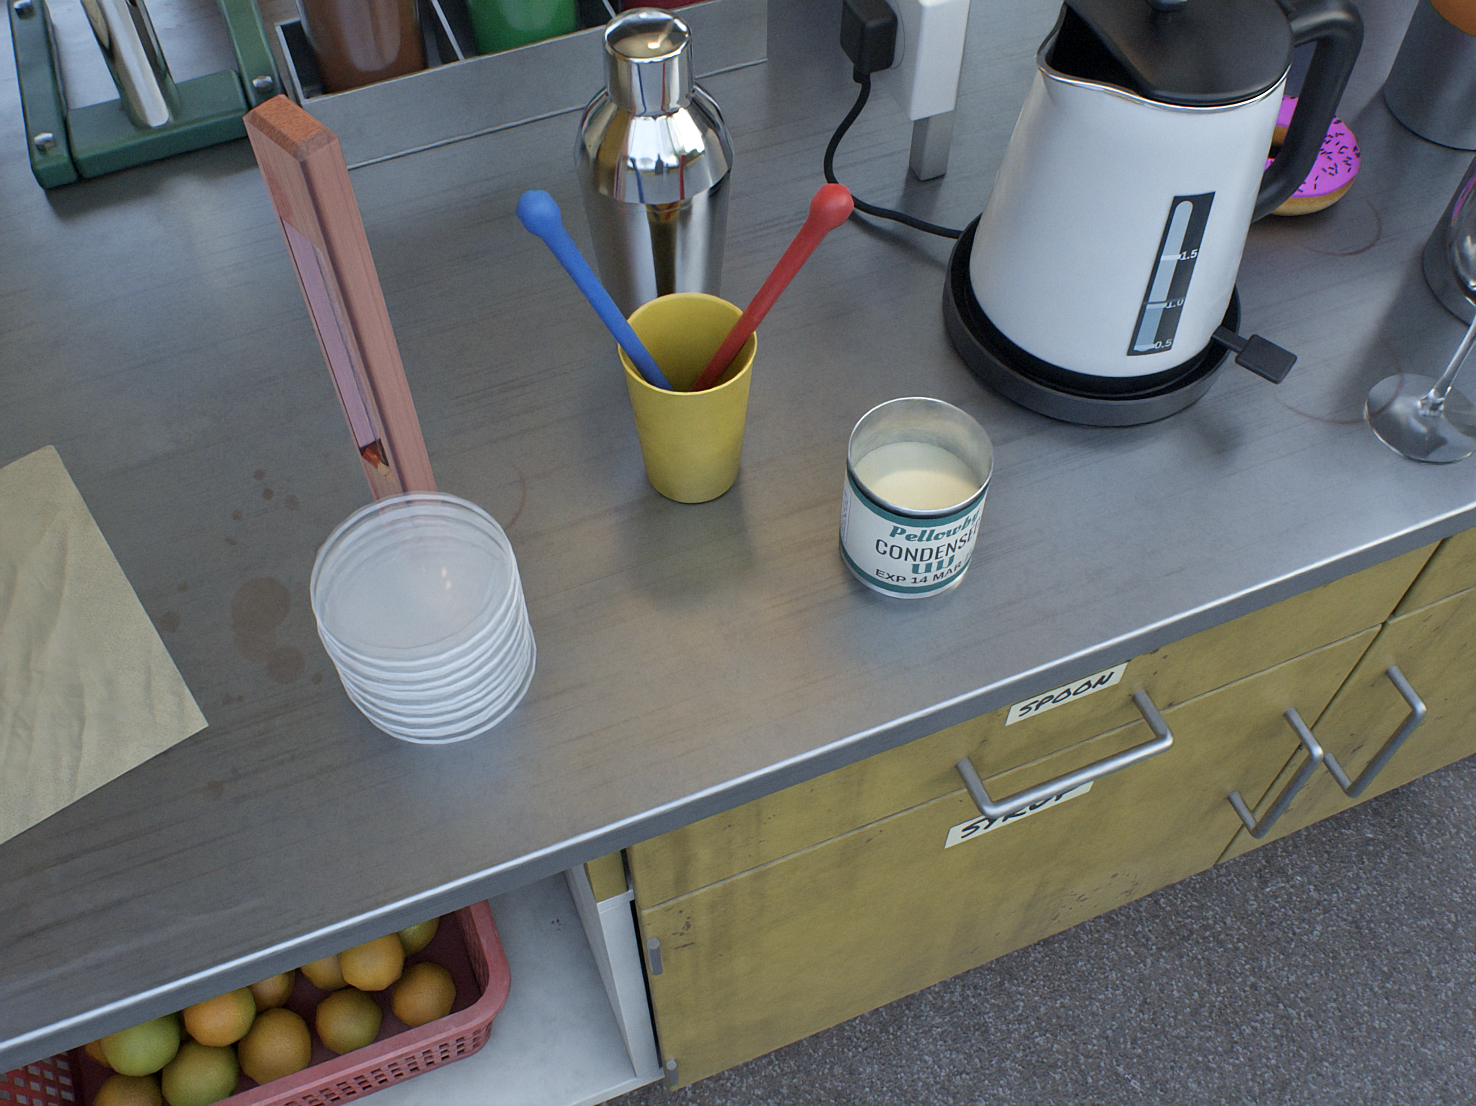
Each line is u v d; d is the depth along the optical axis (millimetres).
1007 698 762
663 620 769
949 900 1046
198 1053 1115
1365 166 976
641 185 731
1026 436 840
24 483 821
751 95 1017
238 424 846
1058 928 1241
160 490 819
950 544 738
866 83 884
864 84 885
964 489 760
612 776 717
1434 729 1214
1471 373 868
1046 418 847
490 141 990
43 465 829
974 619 769
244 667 752
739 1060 1179
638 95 706
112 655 755
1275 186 851
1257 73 685
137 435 842
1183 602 774
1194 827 1153
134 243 935
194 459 832
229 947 667
